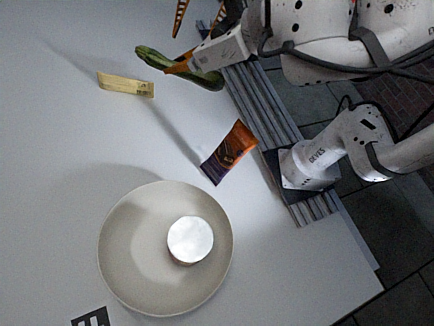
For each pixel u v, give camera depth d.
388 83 1.947
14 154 0.583
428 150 0.347
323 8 0.239
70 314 0.477
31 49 0.724
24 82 0.671
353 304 0.618
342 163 1.770
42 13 0.794
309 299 0.598
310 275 0.624
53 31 0.773
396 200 1.735
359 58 0.252
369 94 2.108
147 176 0.637
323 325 0.579
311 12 0.244
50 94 0.674
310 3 0.242
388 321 1.344
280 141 0.763
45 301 0.477
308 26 0.250
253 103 0.824
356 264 0.668
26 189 0.556
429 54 0.239
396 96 1.918
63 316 0.473
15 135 0.603
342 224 0.713
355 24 2.061
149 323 0.501
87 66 0.745
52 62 0.721
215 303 0.545
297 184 0.672
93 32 0.810
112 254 0.514
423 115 0.404
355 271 0.658
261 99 0.816
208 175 0.672
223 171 0.623
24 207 0.539
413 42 0.243
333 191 0.761
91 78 0.729
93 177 0.603
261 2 0.278
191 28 0.937
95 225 0.557
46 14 0.796
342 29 0.253
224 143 0.595
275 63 2.086
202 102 0.790
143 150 0.667
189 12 0.977
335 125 0.518
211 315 0.533
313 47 0.254
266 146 0.740
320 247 0.665
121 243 0.535
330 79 0.276
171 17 0.937
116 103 0.712
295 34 0.260
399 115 1.935
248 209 0.664
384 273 1.463
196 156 0.697
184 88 0.797
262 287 0.584
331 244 0.677
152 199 0.588
